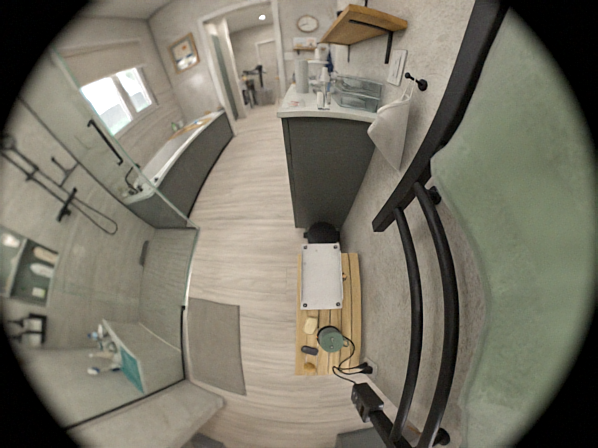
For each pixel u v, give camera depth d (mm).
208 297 883
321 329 480
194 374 532
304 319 518
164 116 991
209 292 901
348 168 529
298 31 515
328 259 464
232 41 1186
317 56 424
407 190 179
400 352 215
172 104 1021
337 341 389
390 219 257
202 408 263
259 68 1823
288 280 939
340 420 346
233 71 1408
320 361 421
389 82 204
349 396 478
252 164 1524
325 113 326
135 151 764
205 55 609
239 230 1133
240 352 687
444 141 86
